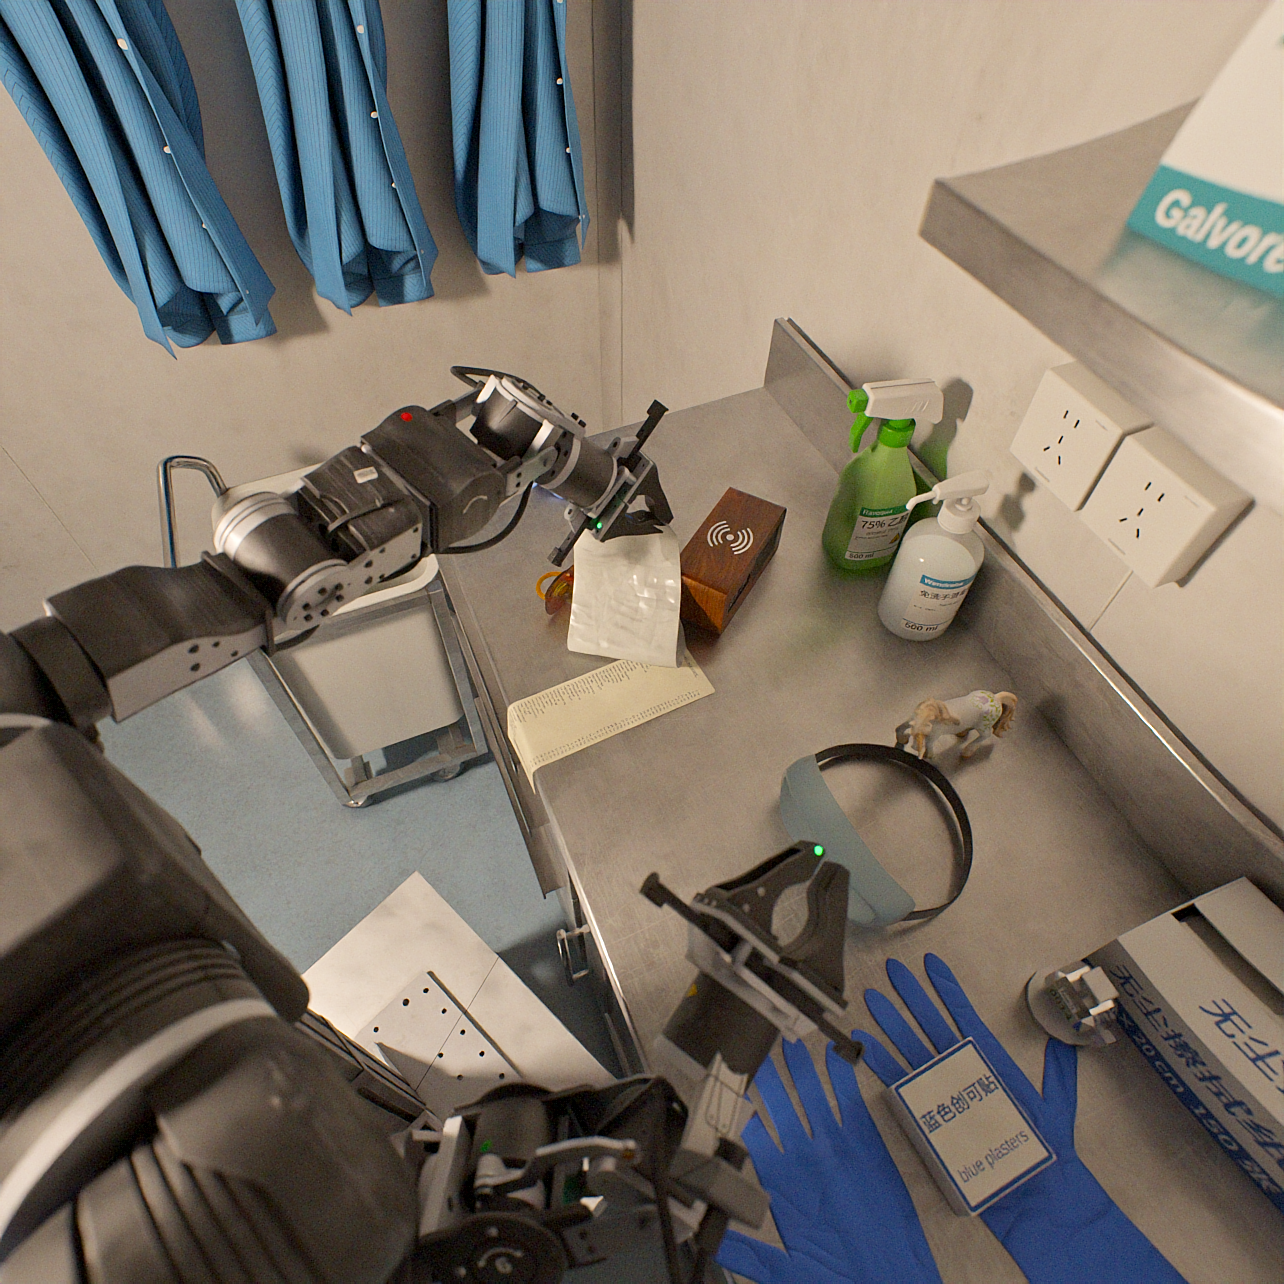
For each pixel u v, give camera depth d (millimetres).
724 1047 436
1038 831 721
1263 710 598
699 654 844
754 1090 605
